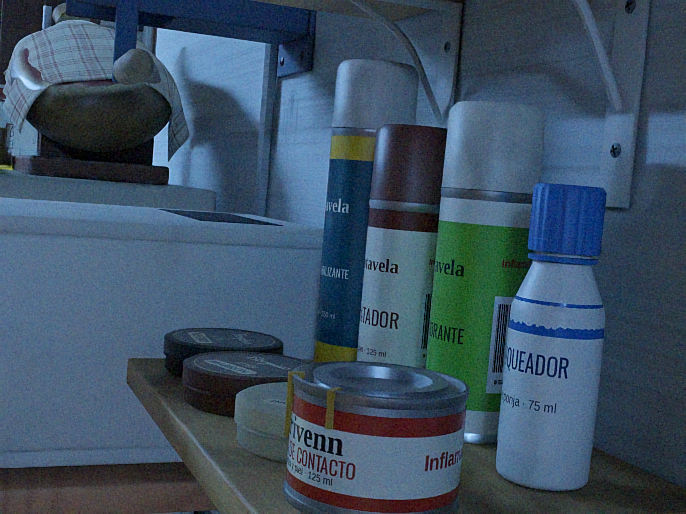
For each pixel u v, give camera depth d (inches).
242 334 24.82
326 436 13.89
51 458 25.13
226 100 49.56
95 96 41.54
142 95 42.64
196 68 56.43
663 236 18.31
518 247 18.95
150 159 47.90
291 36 37.82
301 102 38.45
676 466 17.68
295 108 39.12
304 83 38.23
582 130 20.87
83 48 46.25
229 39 49.59
